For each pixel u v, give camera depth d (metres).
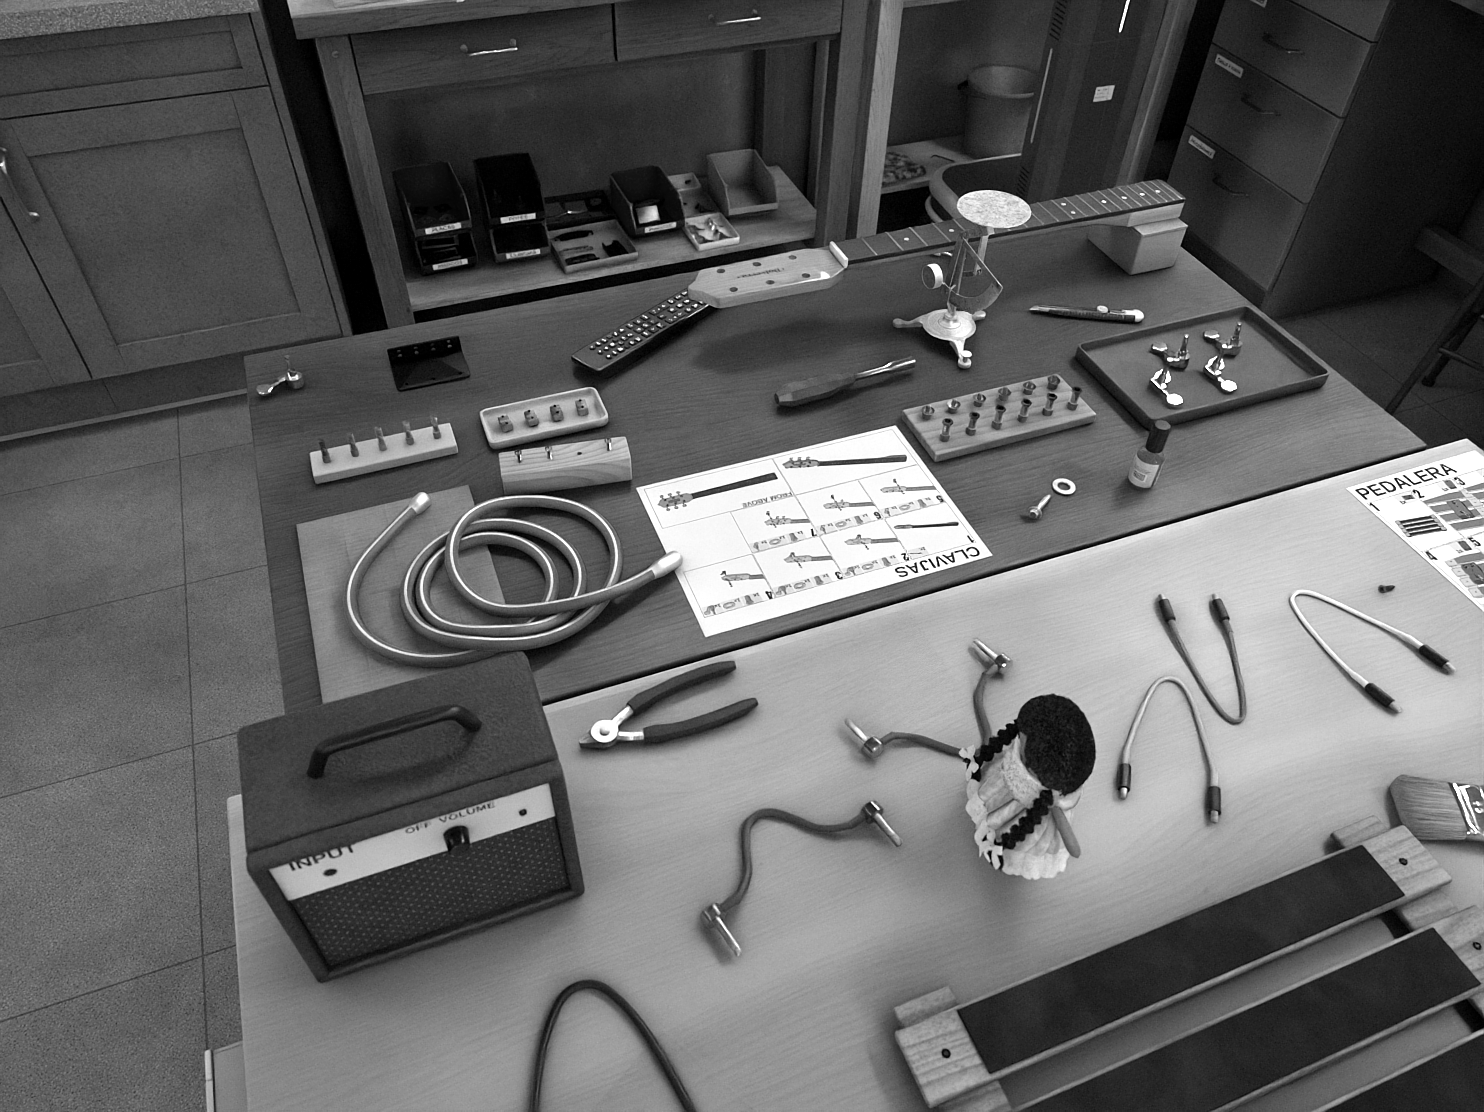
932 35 3.021
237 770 1.850
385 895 0.714
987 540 1.073
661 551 1.053
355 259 2.852
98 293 2.225
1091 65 2.354
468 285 2.572
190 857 1.737
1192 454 1.171
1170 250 1.411
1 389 2.278
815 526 1.081
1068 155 2.500
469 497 1.093
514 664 0.740
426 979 0.760
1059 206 1.364
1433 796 0.866
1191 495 1.126
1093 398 1.235
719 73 2.869
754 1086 0.716
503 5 2.042
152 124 2.042
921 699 0.937
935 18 2.989
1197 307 1.369
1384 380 2.695
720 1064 0.725
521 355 1.267
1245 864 0.836
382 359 1.256
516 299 2.856
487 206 2.497
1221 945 0.767
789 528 1.078
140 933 1.649
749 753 0.895
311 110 2.563
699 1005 0.752
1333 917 0.784
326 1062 0.720
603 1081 0.716
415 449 1.130
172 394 2.495
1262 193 2.716
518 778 0.678
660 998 0.755
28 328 2.213
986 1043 0.717
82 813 1.787
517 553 1.047
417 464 1.132
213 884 1.707
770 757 0.893
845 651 0.972
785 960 0.775
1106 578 1.041
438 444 1.137
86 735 1.892
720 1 2.232
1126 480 1.140
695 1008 0.750
